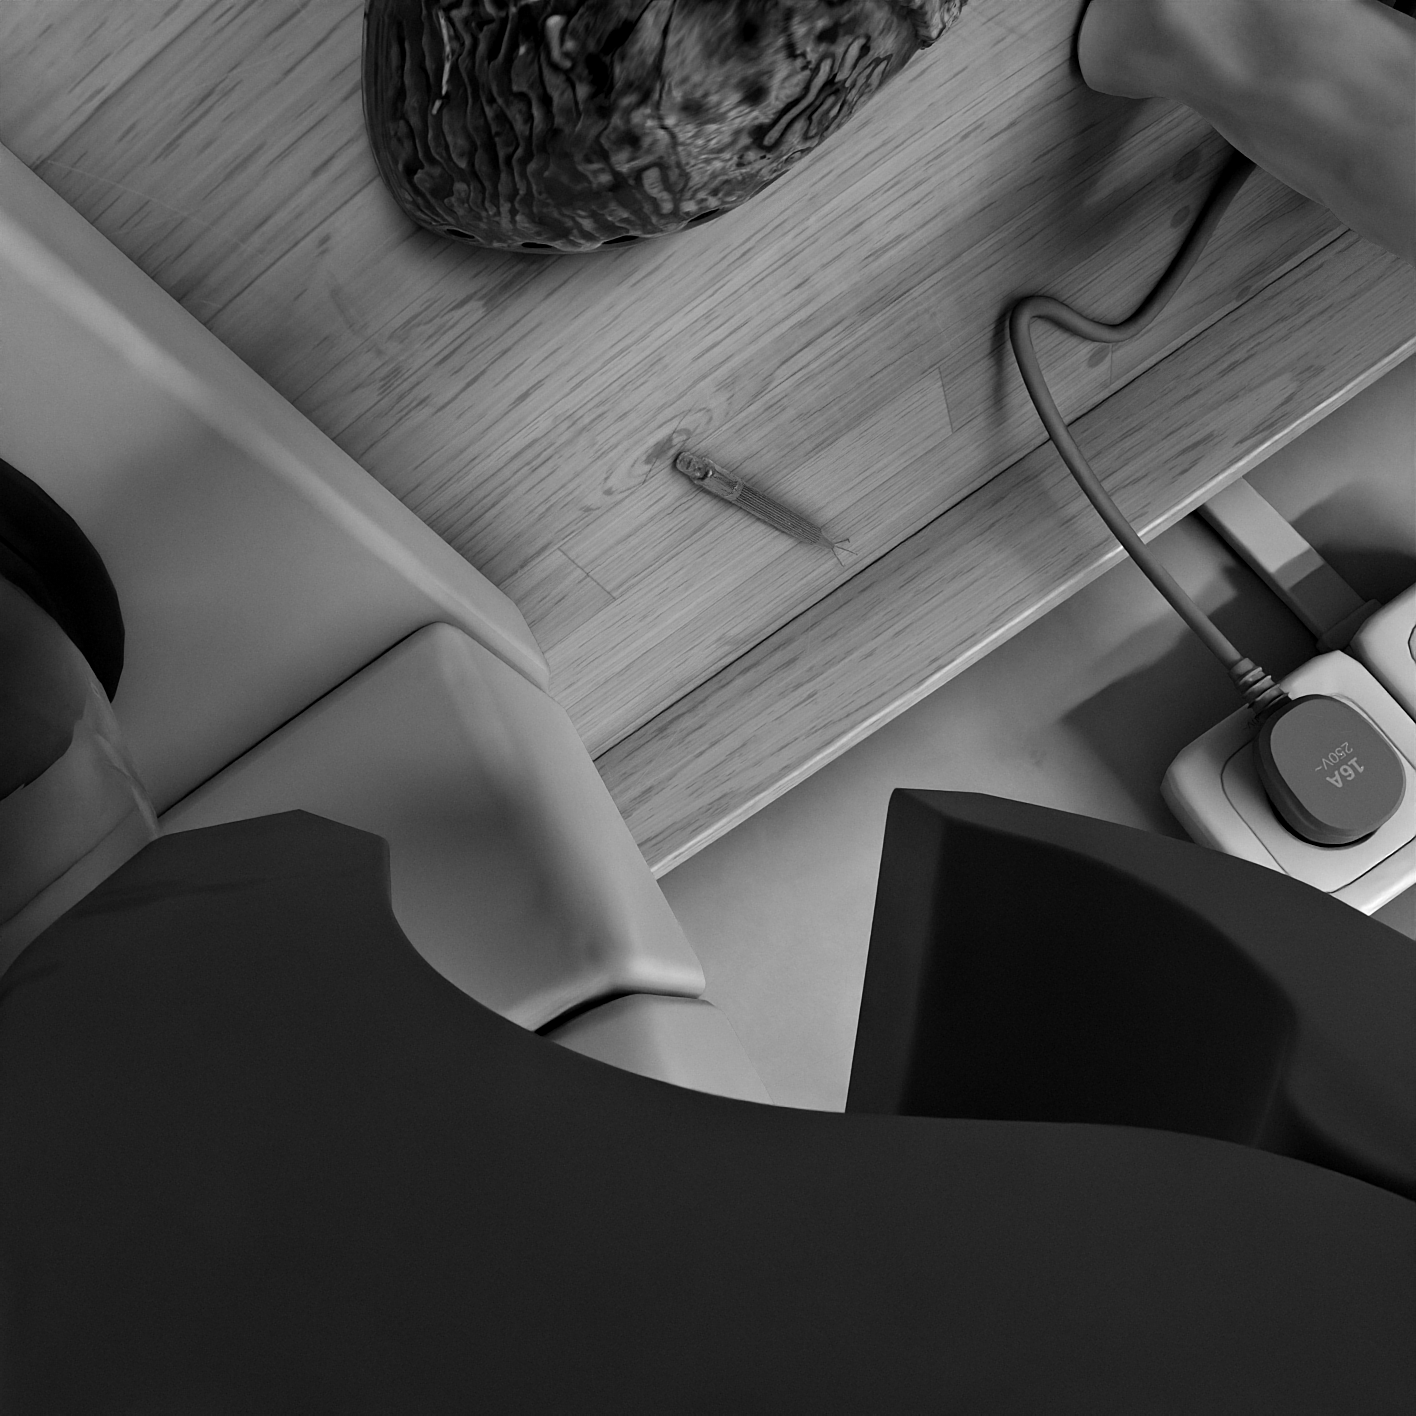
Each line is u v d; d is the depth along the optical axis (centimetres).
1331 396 34.7
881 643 38.4
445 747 21.0
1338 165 17.8
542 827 20.0
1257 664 36.2
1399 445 36.4
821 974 38.8
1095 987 7.5
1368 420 37.1
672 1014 19.6
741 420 28.1
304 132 15.6
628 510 29.0
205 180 15.4
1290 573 35.6
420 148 15.9
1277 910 6.5
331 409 20.7
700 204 17.8
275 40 14.1
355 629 21.8
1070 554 36.7
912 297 27.3
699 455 28.5
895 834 11.6
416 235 18.4
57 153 13.7
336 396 20.5
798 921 39.8
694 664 39.1
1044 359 33.4
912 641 38.0
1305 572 35.4
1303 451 37.8
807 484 32.6
